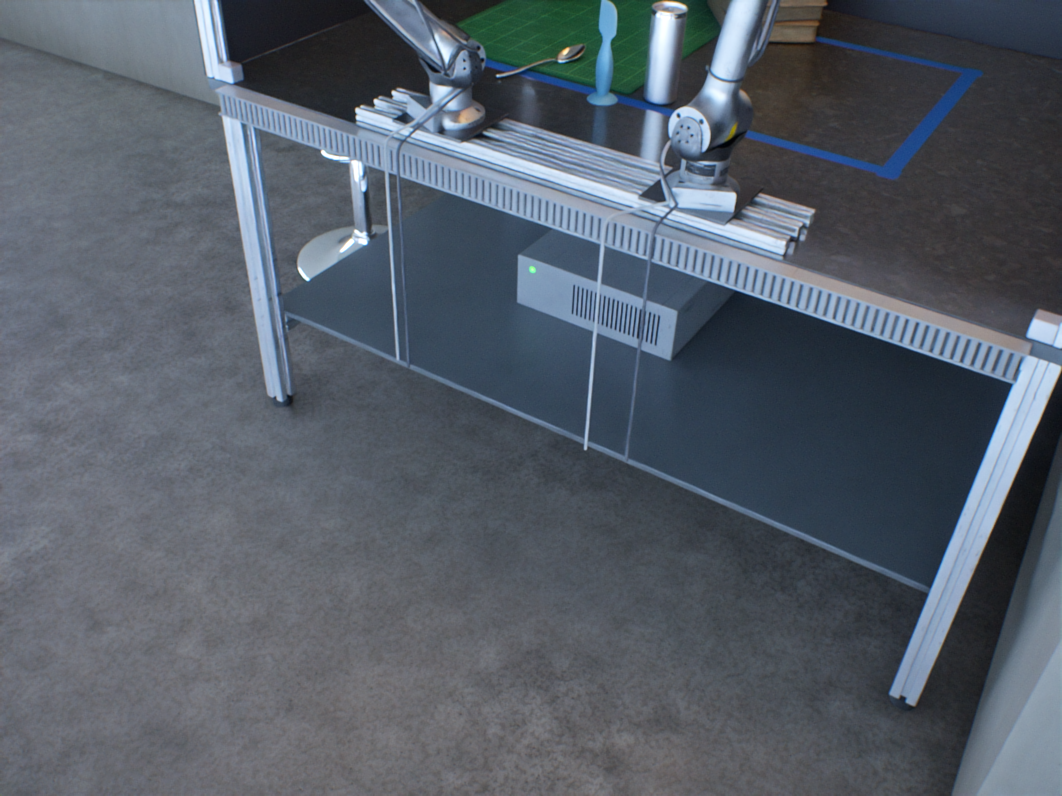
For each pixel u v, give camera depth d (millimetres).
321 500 2002
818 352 2048
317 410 2220
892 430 1861
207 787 1518
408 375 2329
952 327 1243
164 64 3526
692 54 1952
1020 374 1262
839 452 1808
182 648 1714
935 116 1751
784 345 2064
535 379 1947
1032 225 1451
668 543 1941
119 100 3498
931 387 1968
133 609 1775
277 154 3208
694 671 1711
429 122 1568
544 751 1584
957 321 1254
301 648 1722
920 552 1623
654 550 1926
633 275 2033
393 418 2207
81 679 1659
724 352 2037
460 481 2058
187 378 2293
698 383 1954
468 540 1930
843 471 1769
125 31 3543
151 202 2934
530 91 1780
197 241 2770
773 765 1578
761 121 1710
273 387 2205
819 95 1810
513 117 1689
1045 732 1148
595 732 1613
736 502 1699
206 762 1550
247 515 1963
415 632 1756
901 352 2058
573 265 2056
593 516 1992
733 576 1881
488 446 2145
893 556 1614
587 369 1977
